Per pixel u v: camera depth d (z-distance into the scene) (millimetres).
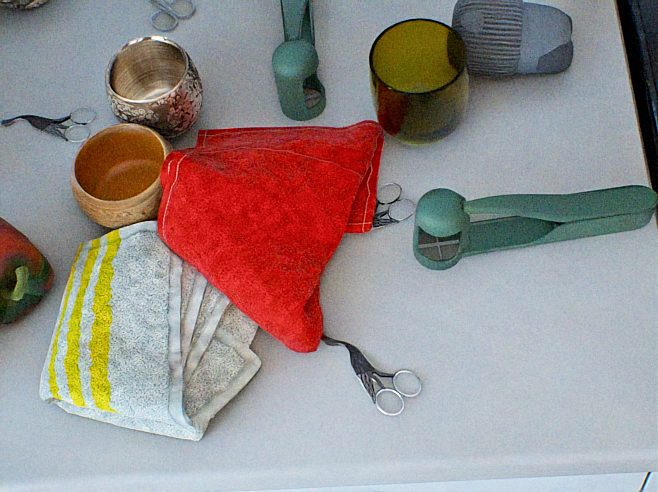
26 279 816
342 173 889
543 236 858
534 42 913
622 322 830
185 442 815
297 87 914
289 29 930
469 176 908
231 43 1004
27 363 860
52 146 964
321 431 809
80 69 1006
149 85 968
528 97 943
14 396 847
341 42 993
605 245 864
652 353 815
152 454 813
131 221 875
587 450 783
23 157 961
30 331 874
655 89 956
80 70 1005
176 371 803
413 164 919
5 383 853
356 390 823
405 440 800
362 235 890
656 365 810
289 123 953
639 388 803
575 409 799
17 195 942
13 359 863
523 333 833
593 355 819
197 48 1005
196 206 847
